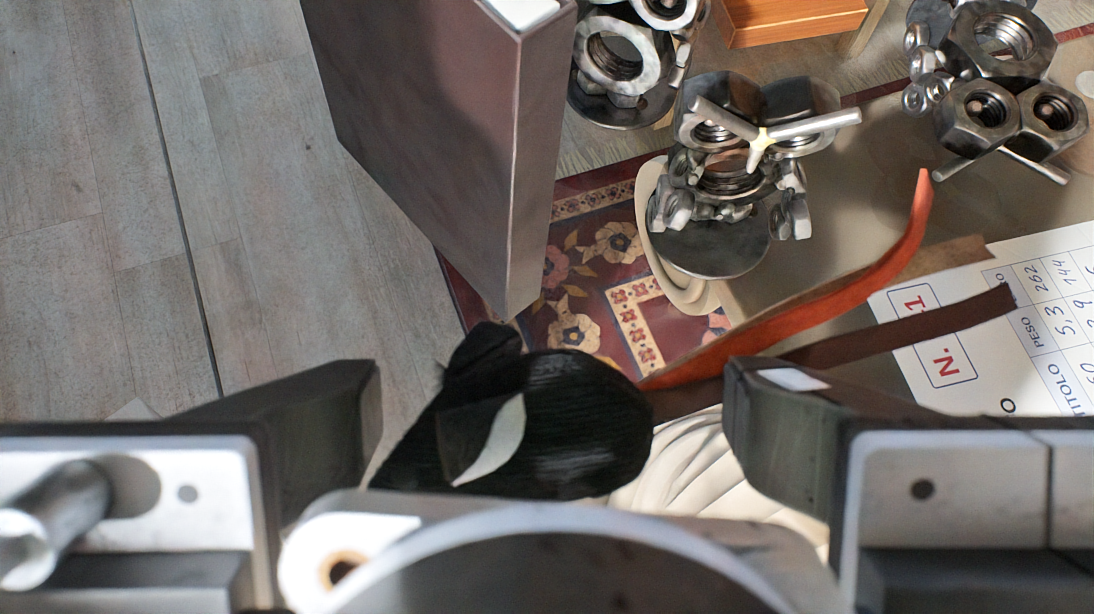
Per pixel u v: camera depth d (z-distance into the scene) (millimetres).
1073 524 97
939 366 422
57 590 92
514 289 390
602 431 157
